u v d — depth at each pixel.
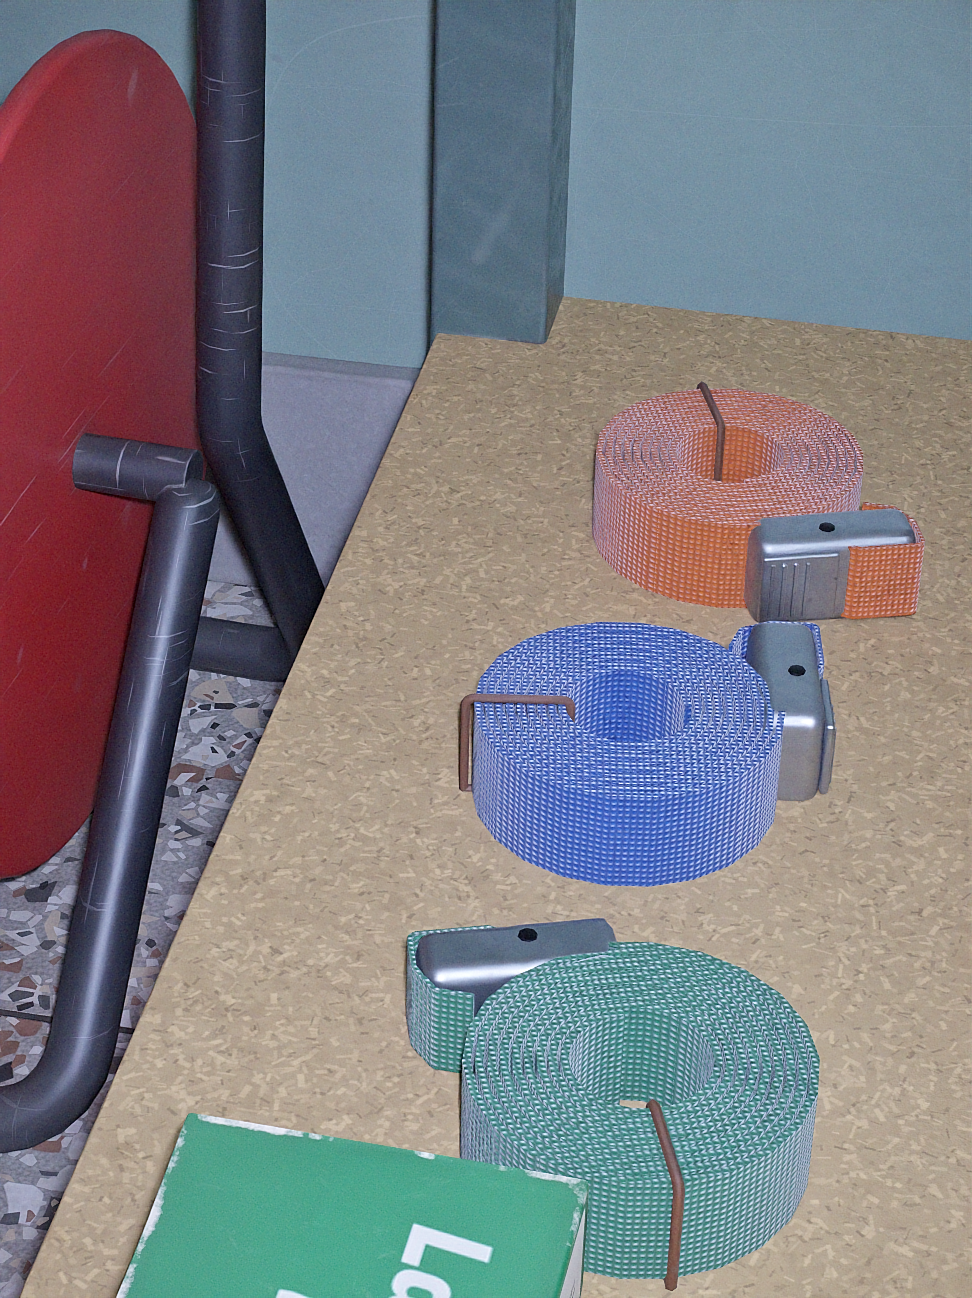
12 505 0.799
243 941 0.657
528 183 0.862
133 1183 0.594
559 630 0.716
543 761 0.672
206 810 0.961
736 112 0.951
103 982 0.817
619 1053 0.606
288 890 0.672
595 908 0.669
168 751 0.829
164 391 0.908
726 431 0.801
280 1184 0.524
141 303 0.874
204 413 0.856
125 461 0.836
